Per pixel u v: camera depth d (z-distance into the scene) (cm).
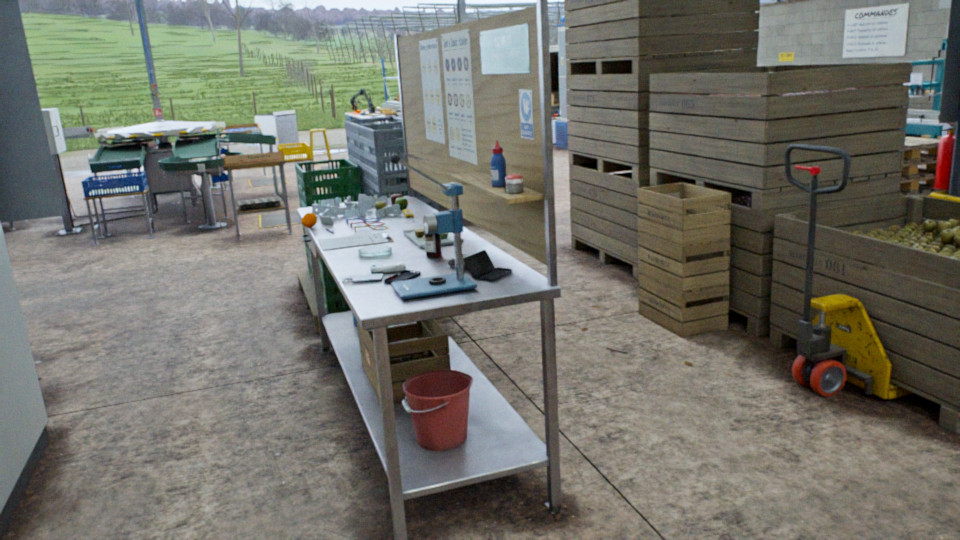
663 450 322.1
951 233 377.4
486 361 429.9
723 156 444.9
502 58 274.0
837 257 370.2
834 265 372.5
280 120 1434.2
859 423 334.3
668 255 446.6
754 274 435.1
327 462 329.9
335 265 305.2
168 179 979.3
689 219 429.1
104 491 317.8
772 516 272.4
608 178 586.5
